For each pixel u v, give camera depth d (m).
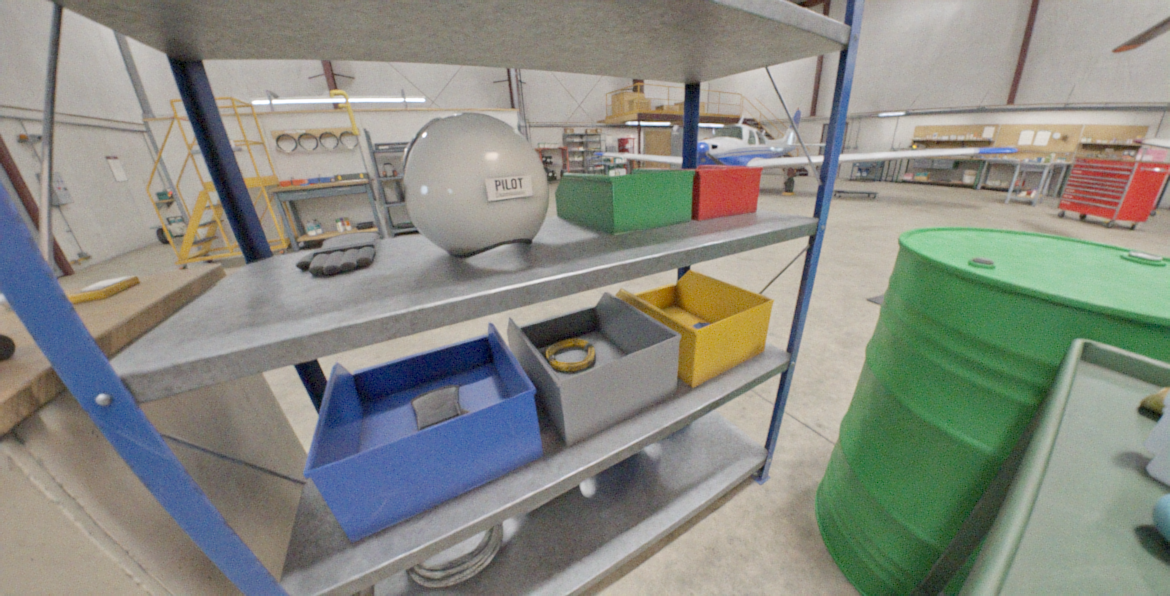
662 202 0.732
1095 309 0.398
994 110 8.618
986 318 0.515
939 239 0.750
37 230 3.866
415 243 0.703
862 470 0.795
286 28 0.445
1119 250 0.637
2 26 3.717
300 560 0.480
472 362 0.941
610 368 0.675
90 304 0.443
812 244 0.839
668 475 1.055
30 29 4.110
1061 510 0.230
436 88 11.942
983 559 0.192
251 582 0.381
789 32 0.573
